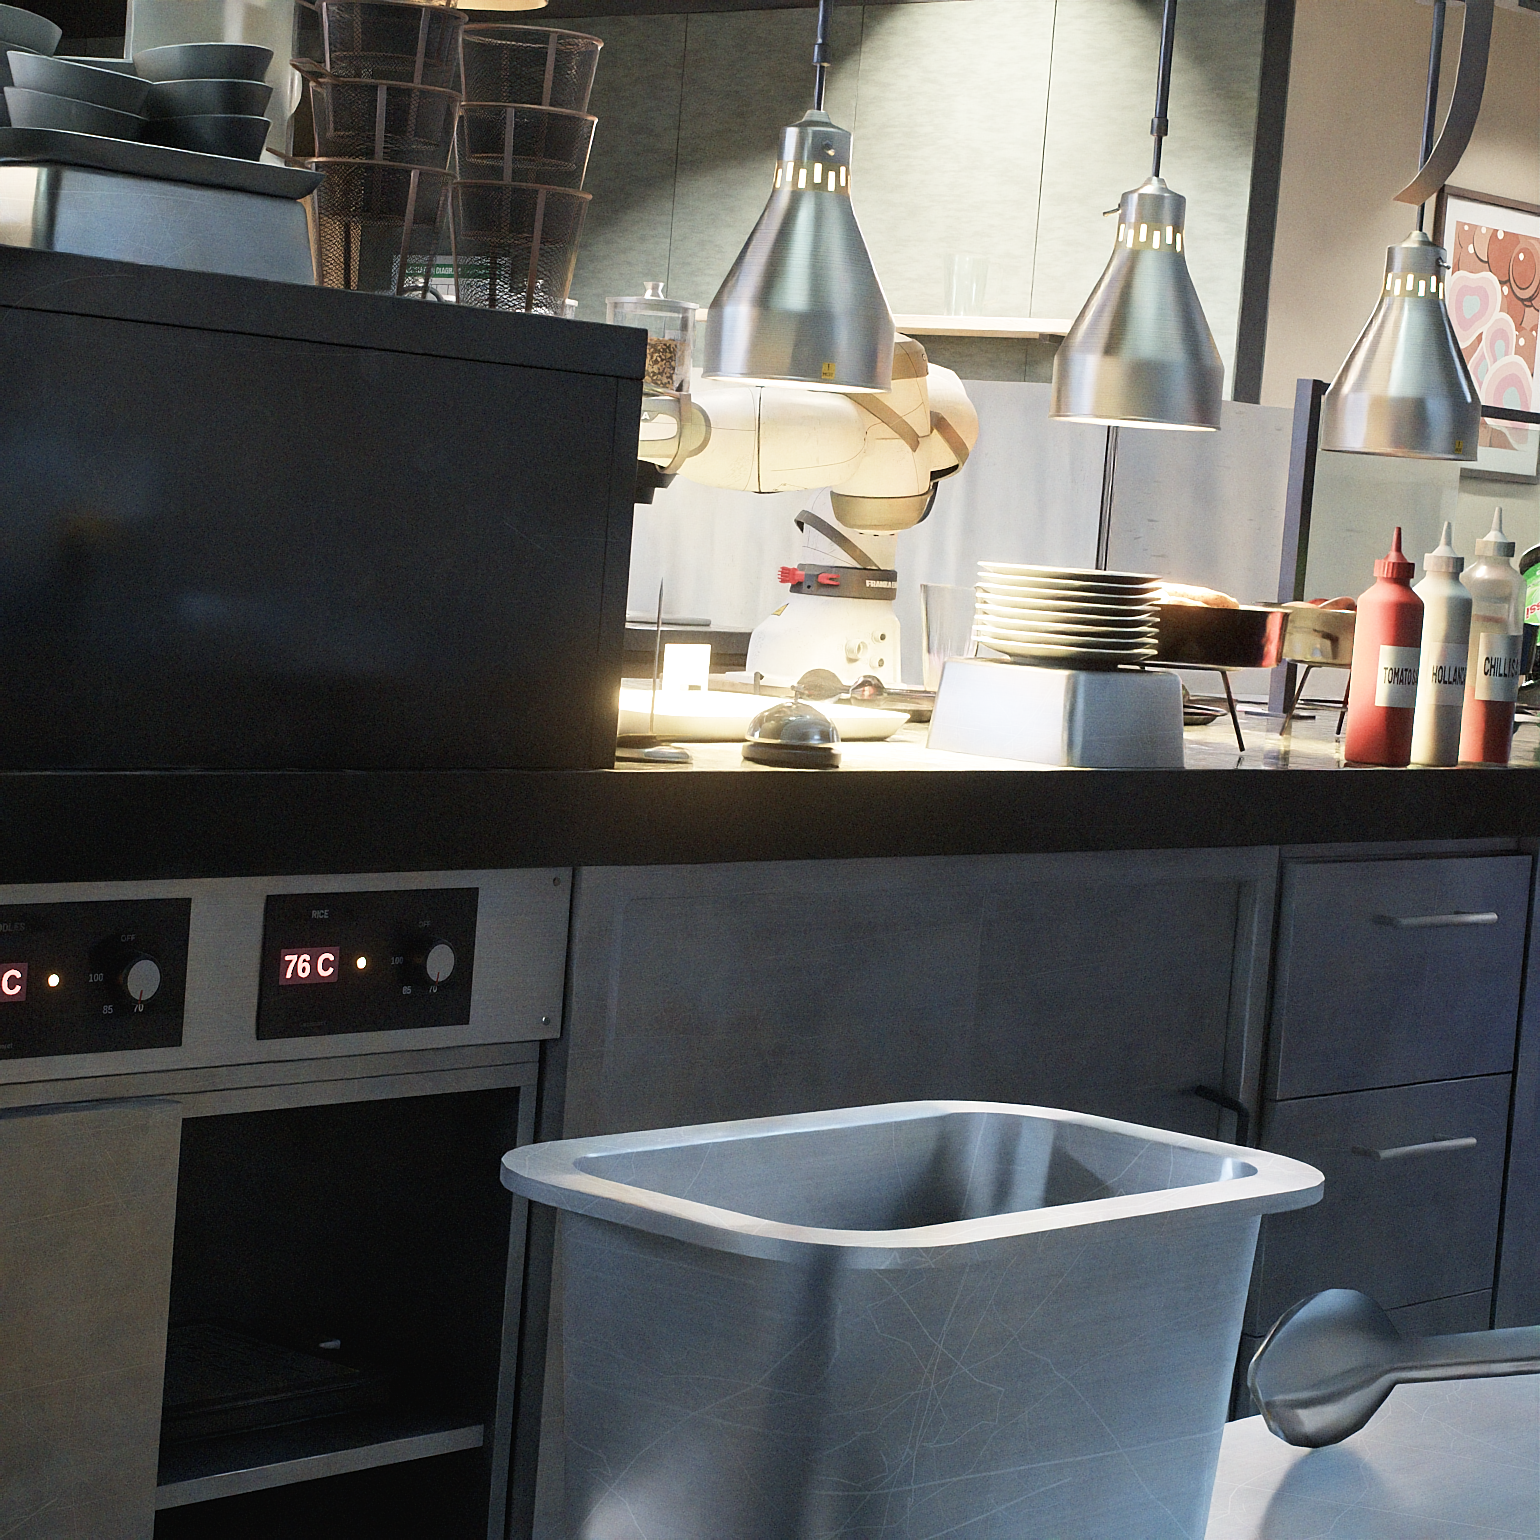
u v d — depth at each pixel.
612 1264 0.699
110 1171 2.529
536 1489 2.875
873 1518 0.681
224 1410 2.795
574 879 2.845
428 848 2.685
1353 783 3.625
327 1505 3.005
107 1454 2.554
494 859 2.737
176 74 2.555
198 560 2.521
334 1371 2.904
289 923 2.625
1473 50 3.436
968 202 8.807
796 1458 0.675
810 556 4.224
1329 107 8.471
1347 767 3.632
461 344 2.683
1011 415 6.258
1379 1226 3.798
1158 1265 0.737
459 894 2.749
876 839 3.074
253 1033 2.613
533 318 2.735
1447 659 3.763
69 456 2.429
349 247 2.776
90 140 2.450
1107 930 3.449
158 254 2.505
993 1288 0.696
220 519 2.531
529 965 2.817
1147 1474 0.748
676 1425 0.690
